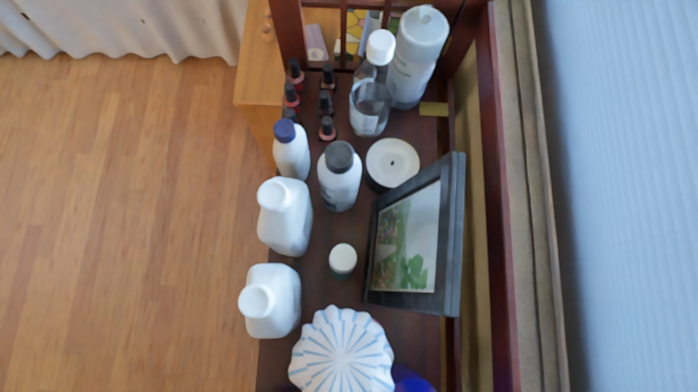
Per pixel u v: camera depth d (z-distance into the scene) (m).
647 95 0.336
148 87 1.423
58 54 1.460
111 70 1.442
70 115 1.391
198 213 1.296
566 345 0.428
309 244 0.545
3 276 1.235
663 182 0.314
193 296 1.224
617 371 0.350
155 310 1.211
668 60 0.309
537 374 0.441
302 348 0.367
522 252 0.479
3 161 1.342
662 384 0.302
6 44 1.368
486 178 0.430
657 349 0.309
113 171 1.334
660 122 0.318
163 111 1.397
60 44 1.350
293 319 0.421
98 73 1.438
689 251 0.287
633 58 0.349
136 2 1.164
